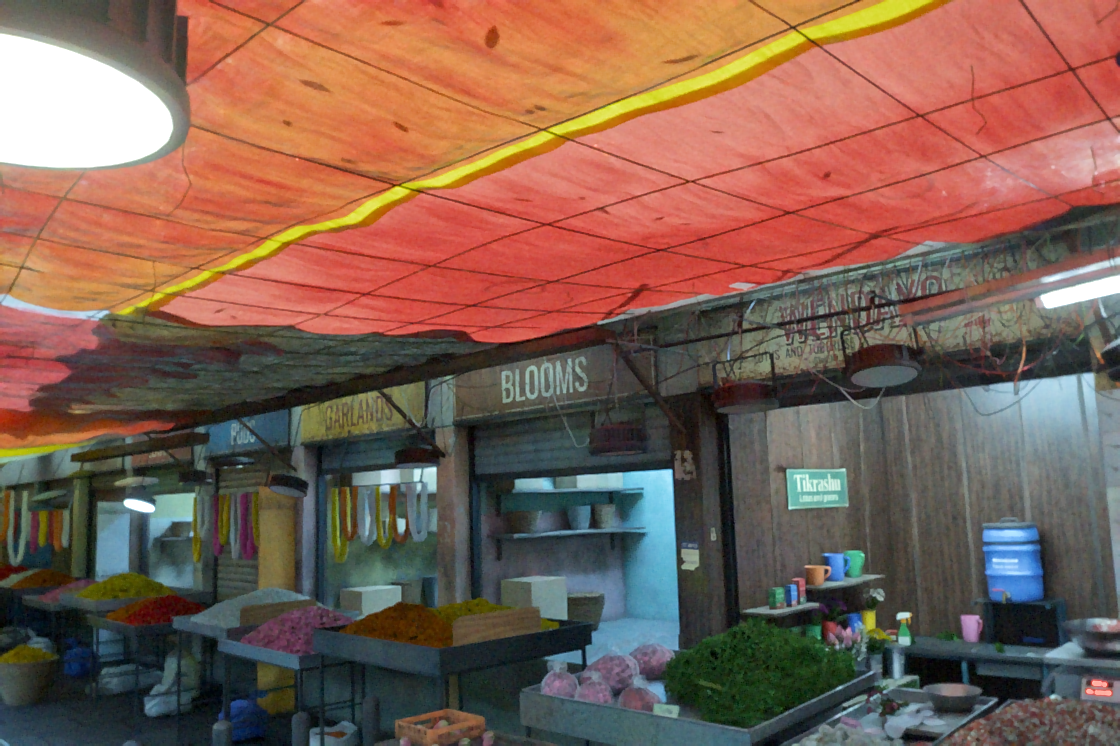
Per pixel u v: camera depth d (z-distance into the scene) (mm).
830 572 5681
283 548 8090
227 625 6622
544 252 2949
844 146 2103
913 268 4176
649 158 2192
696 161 2197
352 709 7071
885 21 1514
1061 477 5807
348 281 3109
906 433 6591
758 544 5307
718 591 4960
